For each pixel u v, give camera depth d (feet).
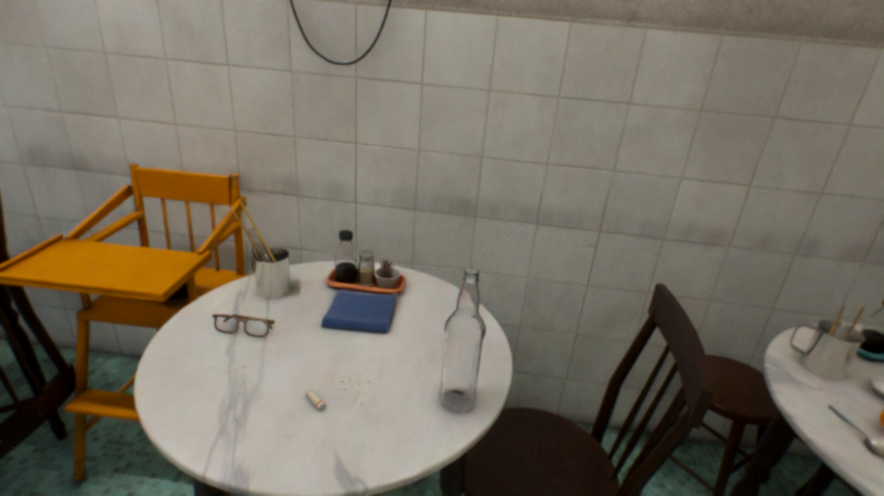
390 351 3.557
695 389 2.907
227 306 3.903
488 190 5.331
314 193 5.593
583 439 4.281
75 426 5.018
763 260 5.281
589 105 4.848
